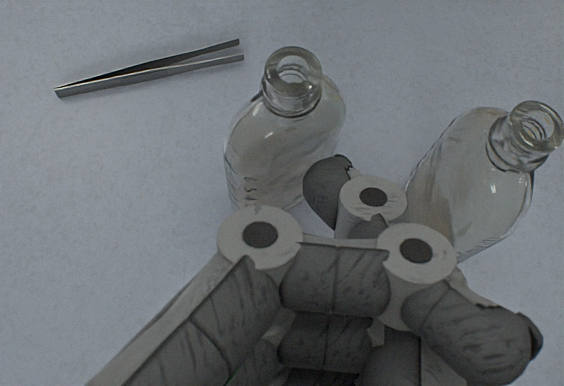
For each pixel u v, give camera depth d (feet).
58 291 0.901
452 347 0.392
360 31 1.137
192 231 0.954
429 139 1.053
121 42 1.088
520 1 1.198
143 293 0.909
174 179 0.988
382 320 0.457
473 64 1.126
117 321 0.890
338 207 0.631
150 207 0.965
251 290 0.399
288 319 0.490
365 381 0.472
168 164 0.998
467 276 0.957
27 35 1.080
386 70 1.105
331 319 0.493
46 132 1.005
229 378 0.404
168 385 0.337
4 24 1.086
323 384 0.553
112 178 0.980
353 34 1.133
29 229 0.936
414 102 1.082
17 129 1.003
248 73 1.081
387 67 1.108
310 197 0.673
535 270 0.970
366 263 0.423
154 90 1.052
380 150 1.037
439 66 1.118
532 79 1.122
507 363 0.373
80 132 1.009
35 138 0.999
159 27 1.107
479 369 0.379
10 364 0.853
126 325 0.888
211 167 1.001
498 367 0.374
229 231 0.440
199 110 1.043
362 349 0.485
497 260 0.972
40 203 0.954
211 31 1.112
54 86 1.041
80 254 0.926
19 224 0.938
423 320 0.412
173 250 0.939
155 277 0.920
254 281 0.404
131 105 1.037
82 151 0.996
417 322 0.414
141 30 1.102
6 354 0.859
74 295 0.900
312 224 0.974
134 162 0.995
